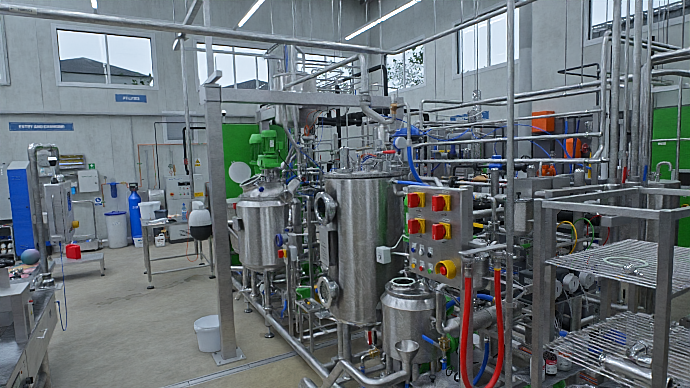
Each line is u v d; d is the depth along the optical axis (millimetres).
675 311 4447
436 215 1762
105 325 4590
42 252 3251
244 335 4226
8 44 7968
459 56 9228
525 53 5075
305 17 11014
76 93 8586
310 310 3227
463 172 9108
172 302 5282
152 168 9416
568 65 6893
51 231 3303
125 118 9072
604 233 2238
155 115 9338
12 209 7747
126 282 6228
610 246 1732
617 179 1965
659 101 5766
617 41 1909
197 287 5878
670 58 2251
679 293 1176
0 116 7987
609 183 1979
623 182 1940
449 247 1707
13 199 7744
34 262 3979
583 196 1598
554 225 1960
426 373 2540
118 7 8852
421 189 1836
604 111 2437
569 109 6940
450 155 6222
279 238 3846
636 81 2026
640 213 1183
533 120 7295
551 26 7103
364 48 2887
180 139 9802
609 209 1259
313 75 3460
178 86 9568
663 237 1133
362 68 2825
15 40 8018
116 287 5991
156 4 9215
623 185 1945
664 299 1142
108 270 6960
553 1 7033
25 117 8186
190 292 5663
